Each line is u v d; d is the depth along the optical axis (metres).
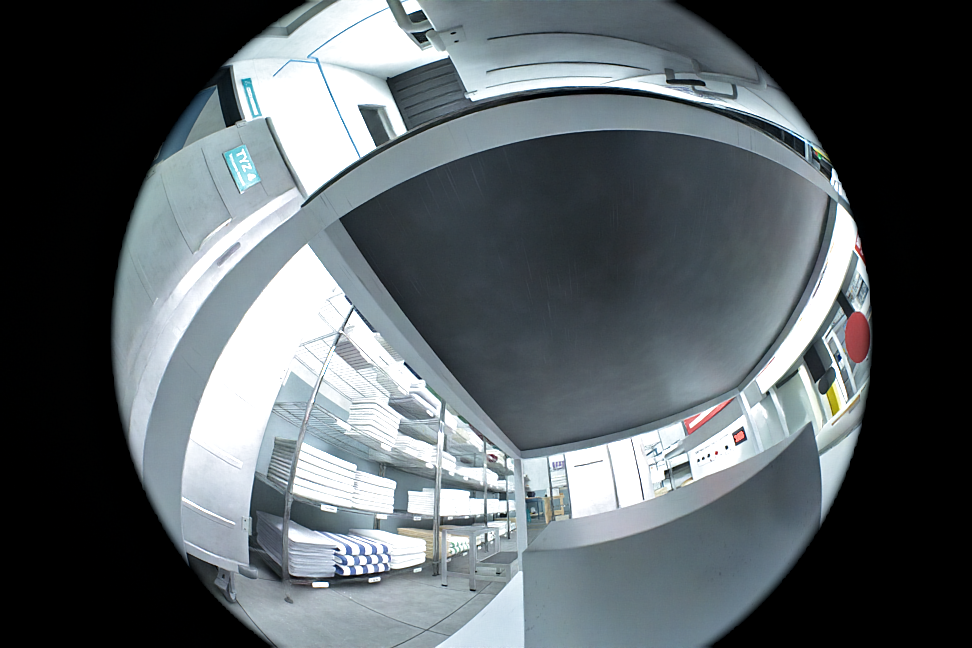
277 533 0.416
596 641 0.058
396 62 1.846
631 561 0.116
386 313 0.335
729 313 0.391
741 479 0.119
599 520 0.289
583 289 0.356
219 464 0.240
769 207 0.168
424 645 0.225
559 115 0.146
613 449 2.564
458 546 1.521
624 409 0.767
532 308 0.386
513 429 0.835
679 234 0.266
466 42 0.117
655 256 0.301
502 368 0.518
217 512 0.151
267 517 0.464
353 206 0.206
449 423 2.057
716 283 0.328
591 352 0.484
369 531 1.093
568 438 0.986
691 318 0.406
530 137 0.166
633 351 0.488
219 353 0.090
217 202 0.275
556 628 0.085
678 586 0.071
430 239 0.288
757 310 0.377
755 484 0.094
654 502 0.298
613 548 0.132
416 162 0.181
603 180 0.225
